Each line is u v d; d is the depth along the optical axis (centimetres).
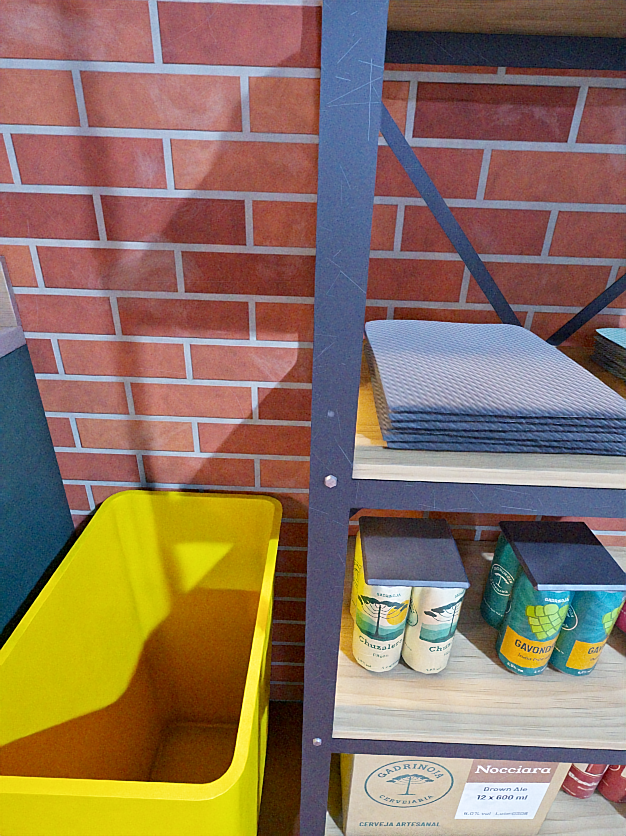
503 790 72.5
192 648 96.9
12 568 71.8
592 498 40.8
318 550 43.7
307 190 62.9
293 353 73.3
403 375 46.7
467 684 63.0
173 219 64.9
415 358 51.0
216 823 46.4
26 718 57.2
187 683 101.4
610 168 60.9
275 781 98.0
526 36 54.2
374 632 59.8
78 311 71.0
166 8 54.6
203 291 69.3
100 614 75.6
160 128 60.0
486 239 65.1
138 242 66.4
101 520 75.9
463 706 60.4
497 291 68.1
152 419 79.1
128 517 83.0
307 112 58.9
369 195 30.1
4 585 70.1
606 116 58.4
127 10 54.8
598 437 41.1
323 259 32.0
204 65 57.0
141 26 55.4
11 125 60.3
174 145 60.9
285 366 74.3
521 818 76.5
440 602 56.9
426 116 58.8
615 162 60.6
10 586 71.5
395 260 66.7
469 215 63.8
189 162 61.7
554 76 56.7
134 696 88.9
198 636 95.4
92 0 54.4
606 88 57.1
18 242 66.7
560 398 42.7
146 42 56.1
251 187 62.9
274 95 58.2
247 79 57.5
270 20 54.9
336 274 32.4
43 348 73.8
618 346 60.3
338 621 48.0
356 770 69.5
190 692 102.6
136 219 65.0
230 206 64.0
